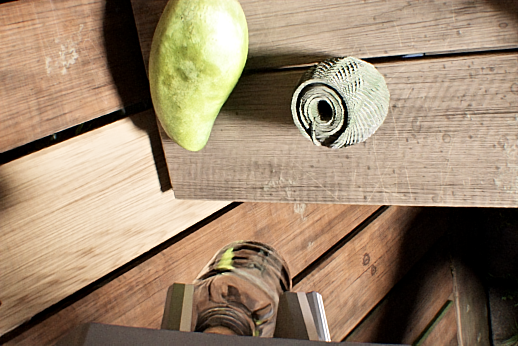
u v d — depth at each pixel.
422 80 0.480
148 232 0.654
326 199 0.554
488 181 0.475
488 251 1.371
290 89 0.542
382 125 0.508
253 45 0.548
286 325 0.231
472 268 1.330
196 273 0.705
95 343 0.180
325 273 0.897
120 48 0.626
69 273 0.579
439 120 0.482
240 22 0.508
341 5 0.496
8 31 0.530
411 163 0.504
